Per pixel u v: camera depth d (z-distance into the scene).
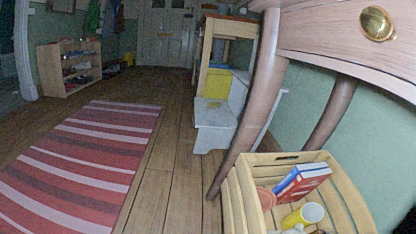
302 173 0.265
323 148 0.385
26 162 0.599
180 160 0.792
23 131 0.859
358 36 0.077
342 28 0.095
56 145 0.789
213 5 2.749
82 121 1.089
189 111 1.383
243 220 0.210
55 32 1.495
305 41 0.166
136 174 0.675
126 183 0.607
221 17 0.845
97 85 1.962
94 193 0.524
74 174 0.608
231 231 0.224
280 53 0.241
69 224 0.342
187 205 0.513
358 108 0.270
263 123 0.337
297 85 0.608
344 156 0.279
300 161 0.342
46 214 0.352
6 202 0.320
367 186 0.143
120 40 3.298
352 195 0.152
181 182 0.642
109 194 0.533
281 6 0.205
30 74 1.274
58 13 1.420
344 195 0.177
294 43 0.194
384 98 0.176
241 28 0.877
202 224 0.417
